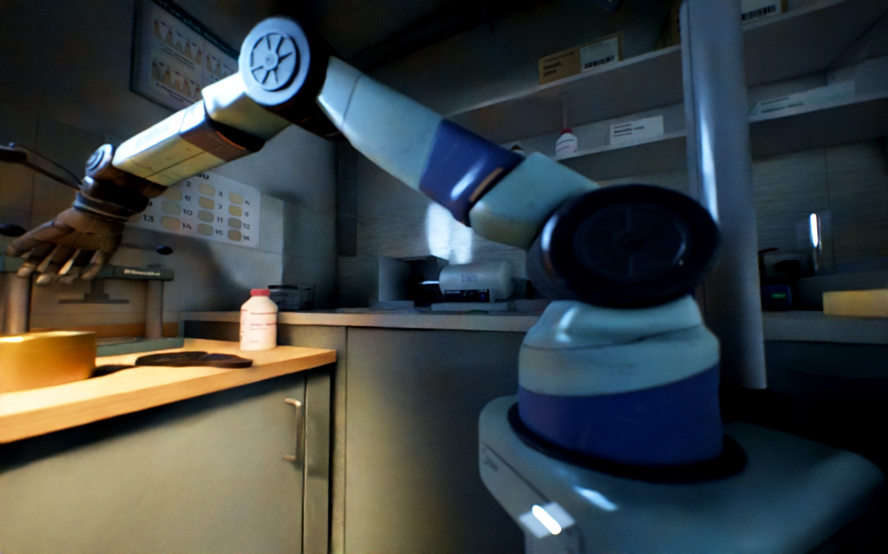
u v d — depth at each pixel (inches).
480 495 19.10
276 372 18.90
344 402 24.10
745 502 5.86
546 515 7.08
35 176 25.37
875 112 24.98
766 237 32.06
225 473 16.57
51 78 26.31
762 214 32.29
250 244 41.99
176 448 14.59
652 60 29.41
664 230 7.52
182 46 35.04
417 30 45.80
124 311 30.14
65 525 11.38
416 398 21.37
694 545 5.20
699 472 6.77
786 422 13.45
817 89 26.48
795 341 13.72
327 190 55.73
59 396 11.89
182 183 34.85
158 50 32.97
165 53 33.54
